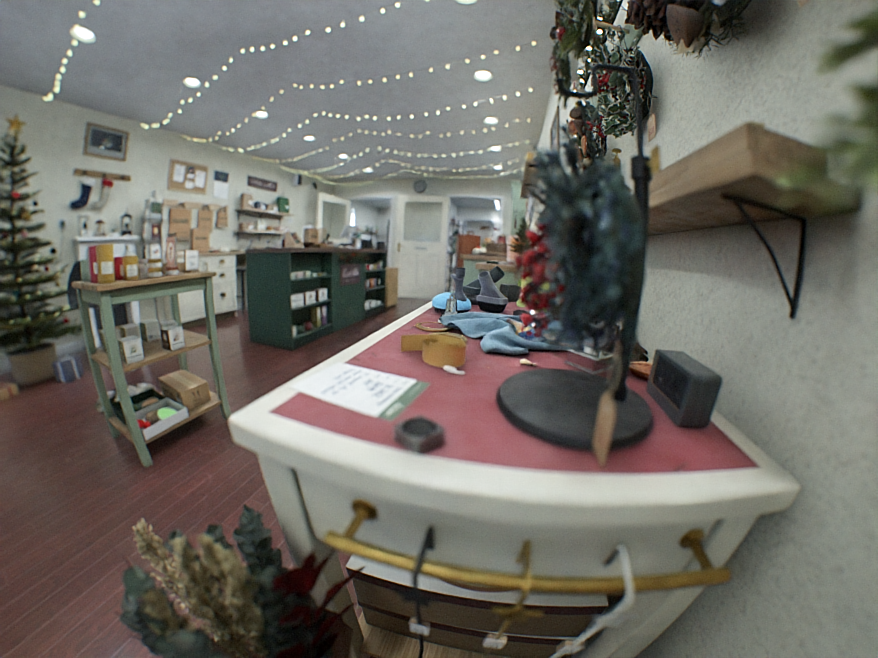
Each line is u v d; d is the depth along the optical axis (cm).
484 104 246.7
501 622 32.6
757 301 22.8
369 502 22.9
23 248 89.1
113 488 63.8
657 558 18.1
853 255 10.9
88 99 120.4
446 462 20.8
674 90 35.7
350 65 179.5
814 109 12.0
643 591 13.5
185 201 273.9
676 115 36.9
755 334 22.9
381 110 266.4
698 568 16.6
